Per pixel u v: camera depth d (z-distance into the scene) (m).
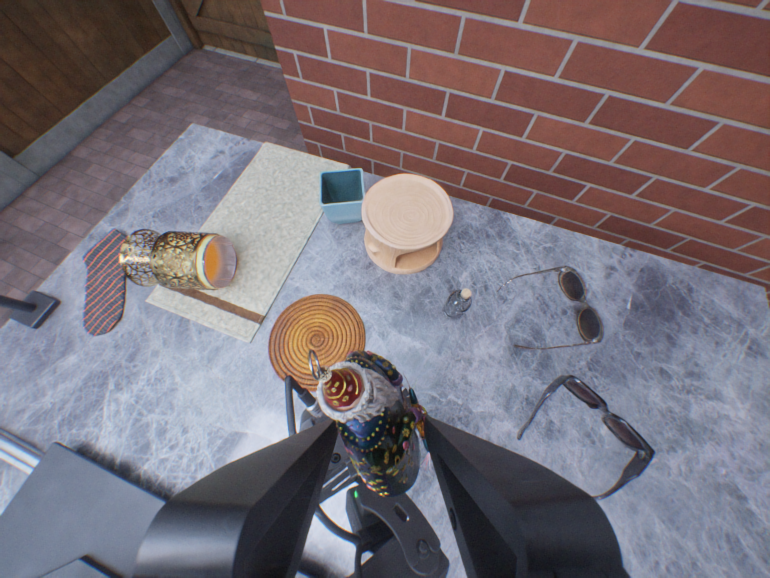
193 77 2.274
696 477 0.415
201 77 2.274
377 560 0.190
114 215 0.609
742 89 0.487
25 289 1.513
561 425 0.444
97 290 0.532
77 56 1.807
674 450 0.429
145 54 2.146
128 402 0.457
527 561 0.052
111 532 0.368
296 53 0.752
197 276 0.454
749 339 0.499
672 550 0.381
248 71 2.305
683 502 0.403
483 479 0.070
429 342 0.497
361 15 0.616
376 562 0.189
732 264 0.797
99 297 0.527
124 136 1.995
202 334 0.503
